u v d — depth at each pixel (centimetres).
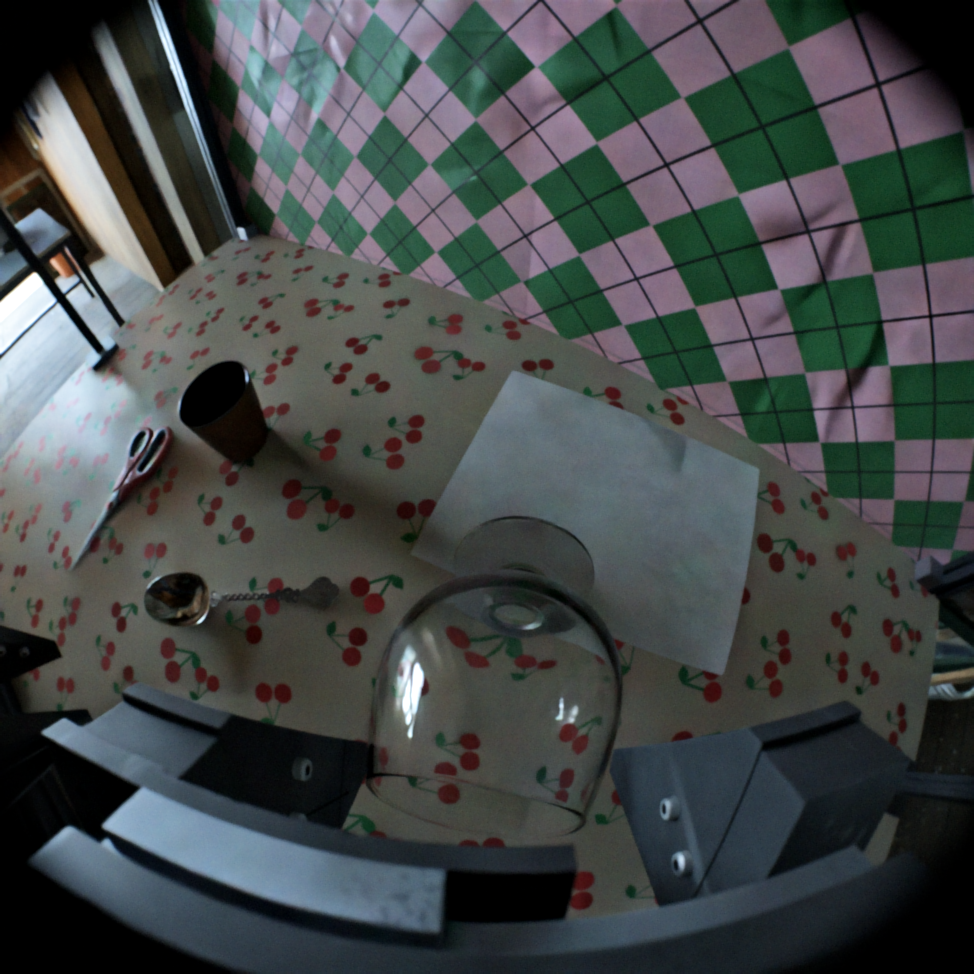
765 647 29.8
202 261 59.3
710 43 14.7
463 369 43.6
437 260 47.3
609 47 18.3
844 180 16.6
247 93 35.0
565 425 40.3
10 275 79.3
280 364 44.4
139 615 29.7
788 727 5.1
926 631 28.6
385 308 48.8
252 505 35.8
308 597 31.5
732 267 27.9
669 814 6.9
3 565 30.0
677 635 30.8
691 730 26.9
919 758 81.1
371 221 47.1
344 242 53.2
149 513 34.9
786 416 34.9
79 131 97.0
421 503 36.2
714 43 14.6
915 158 12.2
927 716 88.3
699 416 41.4
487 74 24.4
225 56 30.2
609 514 35.9
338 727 27.0
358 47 25.5
